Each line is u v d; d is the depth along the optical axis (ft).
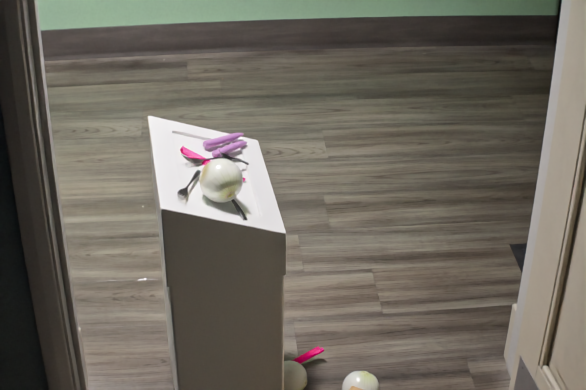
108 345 8.038
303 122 11.013
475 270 8.906
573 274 6.118
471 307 8.488
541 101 11.503
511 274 8.860
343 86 11.710
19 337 6.660
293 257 9.041
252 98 11.447
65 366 6.781
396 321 8.337
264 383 6.911
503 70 12.131
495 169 10.283
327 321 8.332
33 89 5.739
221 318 6.543
